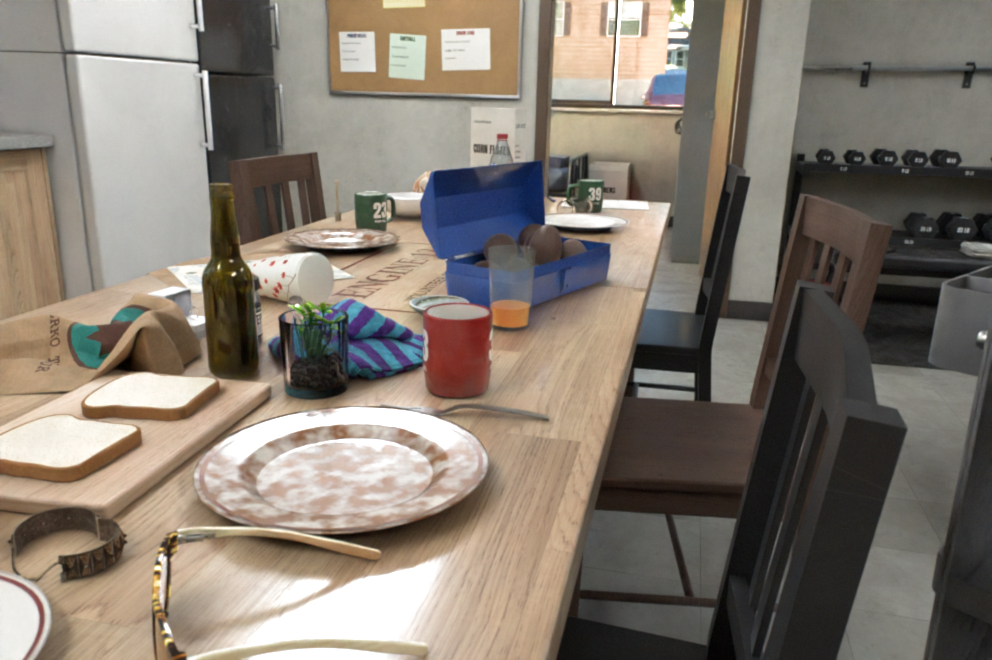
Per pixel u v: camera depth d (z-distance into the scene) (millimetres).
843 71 4478
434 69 4279
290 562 613
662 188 7196
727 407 1784
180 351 1040
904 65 4404
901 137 4499
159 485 727
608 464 1492
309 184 2486
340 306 1064
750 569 935
